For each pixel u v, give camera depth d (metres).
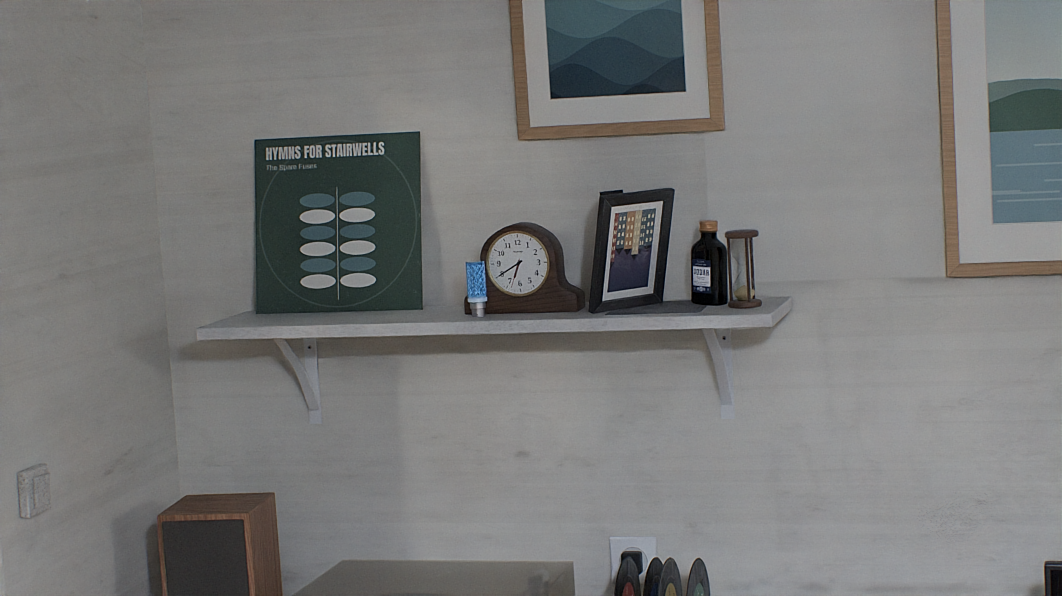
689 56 3.547
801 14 3.505
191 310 3.871
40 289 3.438
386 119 3.722
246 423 3.871
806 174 3.537
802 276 3.561
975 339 3.498
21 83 3.397
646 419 3.667
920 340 3.522
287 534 3.878
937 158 3.476
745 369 3.608
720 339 3.609
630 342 3.656
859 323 3.546
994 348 3.491
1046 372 3.474
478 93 3.671
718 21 3.527
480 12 3.651
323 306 3.743
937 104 3.465
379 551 3.833
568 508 3.726
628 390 3.668
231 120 3.801
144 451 3.785
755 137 3.552
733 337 3.606
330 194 3.746
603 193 3.516
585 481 3.711
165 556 3.605
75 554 3.528
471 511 3.775
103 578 3.621
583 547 3.728
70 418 3.524
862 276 3.534
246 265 3.830
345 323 3.569
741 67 3.543
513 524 3.757
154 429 3.826
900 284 3.519
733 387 3.614
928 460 3.545
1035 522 3.511
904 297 3.520
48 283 3.464
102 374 3.638
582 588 3.738
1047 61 3.392
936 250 3.496
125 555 3.703
